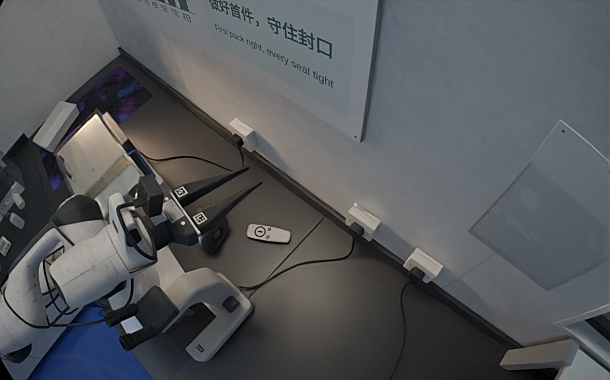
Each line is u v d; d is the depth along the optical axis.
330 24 0.443
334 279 0.933
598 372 0.440
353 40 0.438
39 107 1.269
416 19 0.353
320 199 1.009
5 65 0.930
